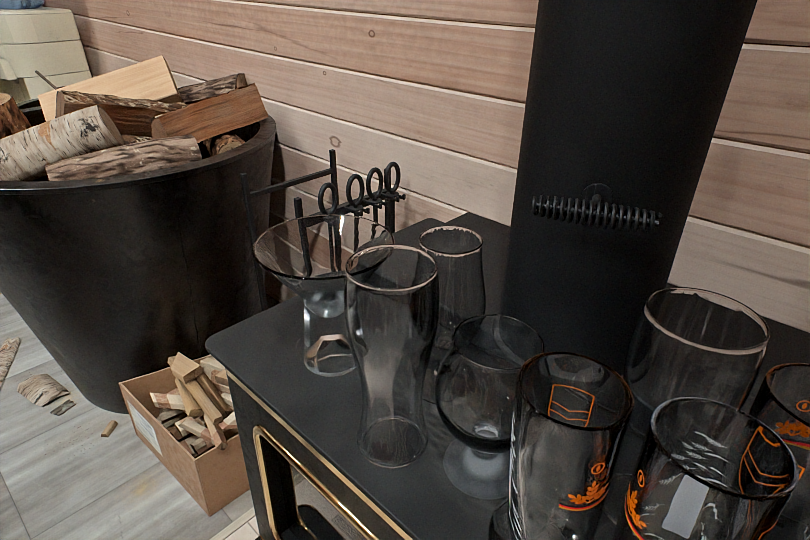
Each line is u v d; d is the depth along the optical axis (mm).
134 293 1153
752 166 712
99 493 1211
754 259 751
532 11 846
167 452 1194
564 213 401
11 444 1335
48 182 981
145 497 1201
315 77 1287
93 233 1033
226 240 1230
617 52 367
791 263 722
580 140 405
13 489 1223
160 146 1111
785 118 670
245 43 1445
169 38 1741
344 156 1319
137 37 1907
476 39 935
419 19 1011
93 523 1148
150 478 1245
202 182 1093
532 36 861
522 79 900
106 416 1414
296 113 1396
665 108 378
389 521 478
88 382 1341
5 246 1046
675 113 381
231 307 1357
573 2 374
